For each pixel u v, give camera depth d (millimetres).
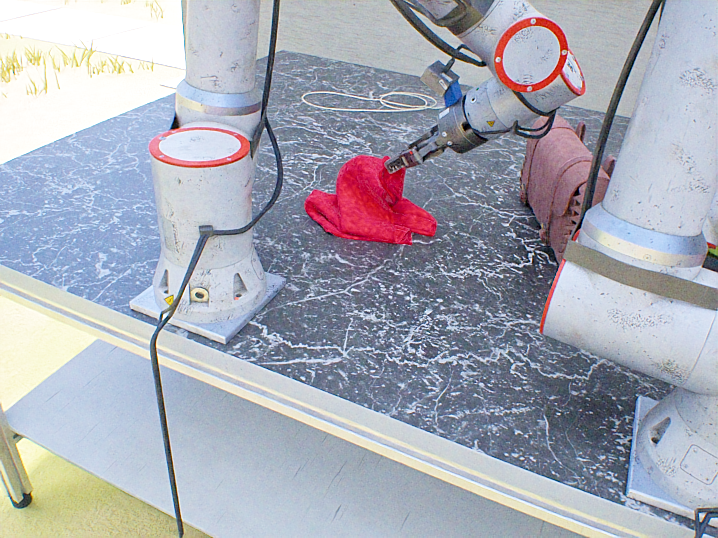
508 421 691
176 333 779
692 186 518
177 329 785
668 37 501
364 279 910
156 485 1188
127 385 1406
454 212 1112
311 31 1994
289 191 1137
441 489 1228
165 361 832
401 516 1170
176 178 690
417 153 891
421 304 867
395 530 1144
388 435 699
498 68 657
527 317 859
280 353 760
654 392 747
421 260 966
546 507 669
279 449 1283
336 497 1195
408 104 1608
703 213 537
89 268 885
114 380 1417
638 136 534
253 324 804
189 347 779
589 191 640
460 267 956
